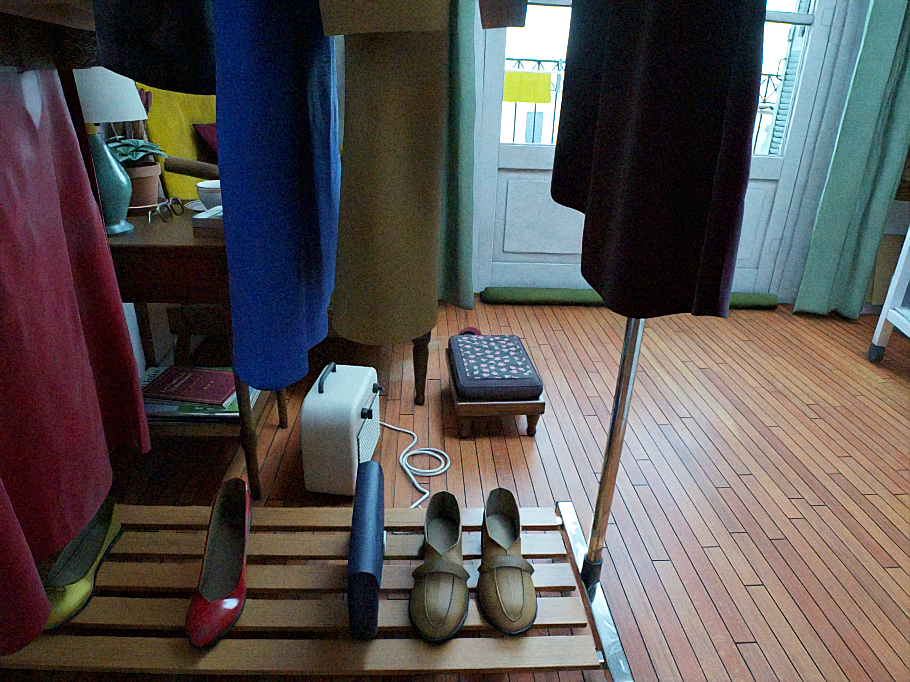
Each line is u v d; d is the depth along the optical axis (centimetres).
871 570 113.3
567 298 244.9
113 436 101.8
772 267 256.2
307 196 56.5
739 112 43.9
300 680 89.2
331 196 78.3
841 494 135.7
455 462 143.6
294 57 51.3
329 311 153.7
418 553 101.7
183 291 107.2
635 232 59.1
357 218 46.2
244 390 116.5
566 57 89.4
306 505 127.0
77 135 85.1
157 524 105.5
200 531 118.2
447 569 90.5
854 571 113.0
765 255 253.8
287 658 81.7
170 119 146.4
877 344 202.4
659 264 58.1
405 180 46.6
